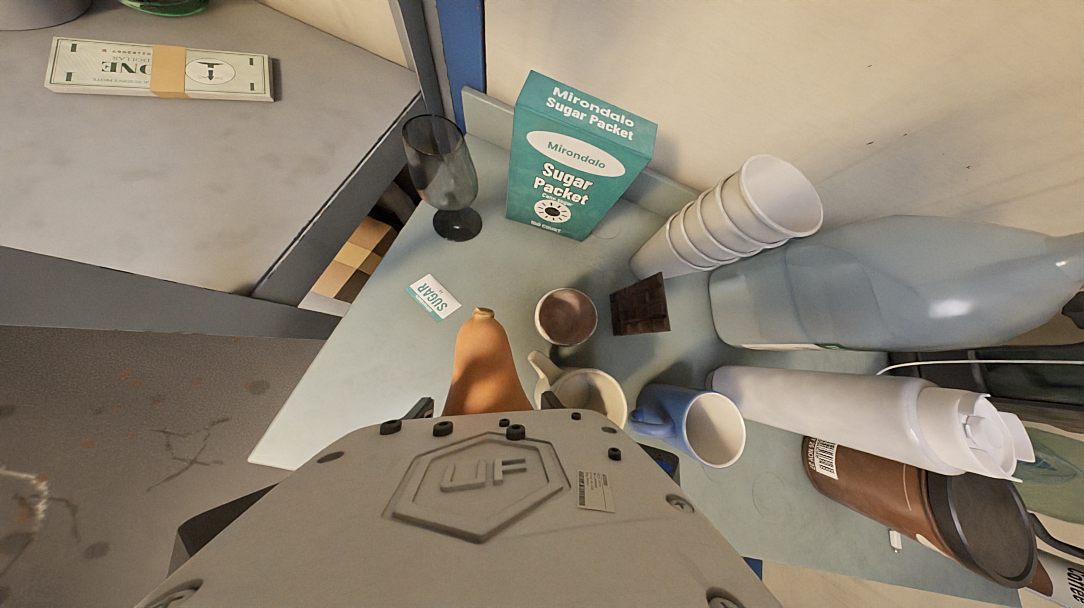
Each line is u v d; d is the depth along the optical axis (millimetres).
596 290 374
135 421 803
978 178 280
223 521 68
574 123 206
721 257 263
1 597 657
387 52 329
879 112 250
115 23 255
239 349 916
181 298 173
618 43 255
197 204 229
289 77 285
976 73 209
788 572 1007
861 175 311
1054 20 177
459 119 392
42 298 122
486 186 377
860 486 316
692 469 335
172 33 266
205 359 885
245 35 286
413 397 279
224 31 281
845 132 273
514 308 335
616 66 274
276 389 911
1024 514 274
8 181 202
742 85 260
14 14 225
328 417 256
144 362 845
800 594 955
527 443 74
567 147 226
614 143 212
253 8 298
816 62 229
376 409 268
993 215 312
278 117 270
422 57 296
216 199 234
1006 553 254
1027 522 272
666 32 238
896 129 259
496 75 318
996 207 303
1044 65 196
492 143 400
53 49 229
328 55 306
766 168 237
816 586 927
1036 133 233
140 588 716
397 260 315
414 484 55
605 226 411
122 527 738
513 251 358
